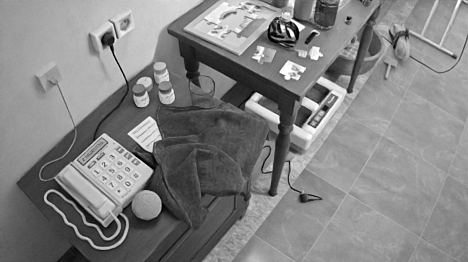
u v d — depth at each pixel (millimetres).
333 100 1803
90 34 996
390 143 1815
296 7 1213
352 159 1765
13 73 849
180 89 1202
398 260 1458
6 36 777
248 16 1247
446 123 1885
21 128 957
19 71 862
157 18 1209
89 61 1059
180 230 1039
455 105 1962
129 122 1127
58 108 1045
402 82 2063
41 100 974
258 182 1703
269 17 1252
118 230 911
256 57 1133
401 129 1865
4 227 1060
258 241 1539
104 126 1120
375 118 1909
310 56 1139
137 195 913
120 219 944
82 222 936
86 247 895
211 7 1279
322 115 1748
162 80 1199
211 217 1259
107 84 1176
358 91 2019
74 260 1479
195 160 969
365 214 1595
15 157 984
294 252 1506
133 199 919
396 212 1593
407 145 1806
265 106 1858
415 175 1702
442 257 1447
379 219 1577
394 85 2048
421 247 1484
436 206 1598
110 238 903
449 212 1575
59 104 1041
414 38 2305
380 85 2047
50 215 945
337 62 2008
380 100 1981
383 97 1994
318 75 1098
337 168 1738
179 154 1012
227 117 1079
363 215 1593
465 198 1612
